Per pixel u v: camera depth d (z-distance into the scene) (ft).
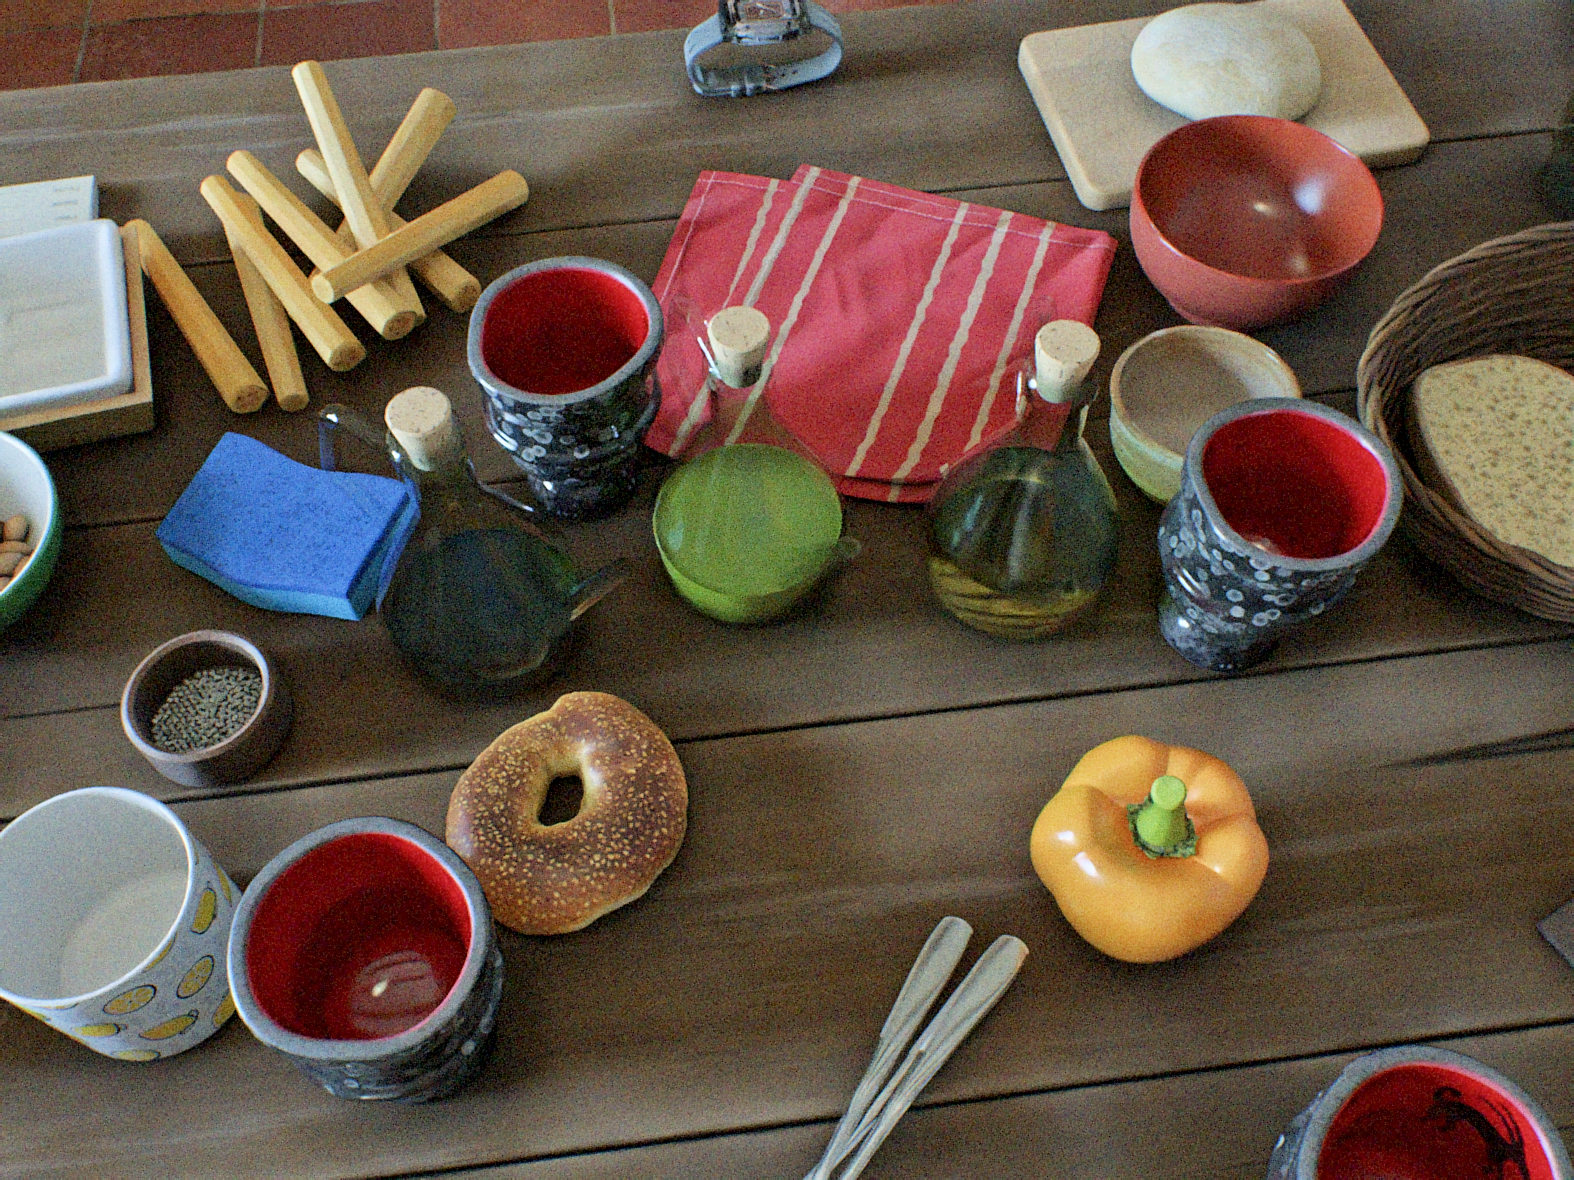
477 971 1.546
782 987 1.896
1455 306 2.306
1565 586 1.989
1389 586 2.211
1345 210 2.433
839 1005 1.883
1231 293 2.294
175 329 2.531
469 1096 1.829
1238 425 1.953
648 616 2.203
